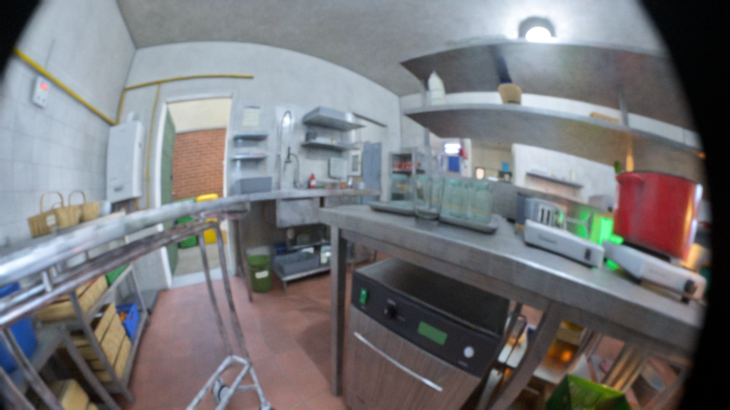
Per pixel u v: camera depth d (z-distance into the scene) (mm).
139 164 976
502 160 6229
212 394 585
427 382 328
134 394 323
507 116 398
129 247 245
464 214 601
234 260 2073
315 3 933
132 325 642
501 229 403
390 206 525
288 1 847
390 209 535
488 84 552
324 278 2204
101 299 324
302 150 2362
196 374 724
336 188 2812
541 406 208
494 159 6596
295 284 2035
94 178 456
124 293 961
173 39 668
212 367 828
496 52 307
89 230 137
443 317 348
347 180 2669
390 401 484
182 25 568
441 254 300
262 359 1015
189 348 895
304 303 1702
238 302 1589
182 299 1414
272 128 2031
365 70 2435
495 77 465
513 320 525
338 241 619
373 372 540
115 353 327
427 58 560
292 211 1779
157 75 794
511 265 194
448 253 288
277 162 2191
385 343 486
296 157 2236
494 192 629
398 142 3535
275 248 2240
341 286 666
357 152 4493
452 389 309
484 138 725
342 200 2119
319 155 2536
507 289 238
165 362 678
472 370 275
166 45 671
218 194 3559
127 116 643
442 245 296
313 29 1386
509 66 334
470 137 794
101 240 96
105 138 497
